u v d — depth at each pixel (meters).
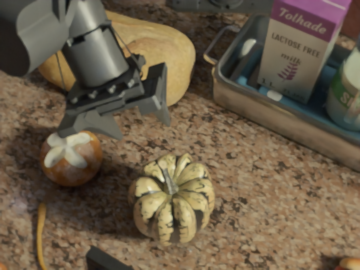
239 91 0.755
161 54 0.739
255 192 0.748
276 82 0.778
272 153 0.780
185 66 0.763
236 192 0.748
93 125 0.535
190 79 0.820
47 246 0.709
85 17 0.457
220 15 0.924
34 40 0.404
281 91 0.789
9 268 0.694
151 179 0.619
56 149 0.724
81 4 0.451
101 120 0.560
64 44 0.470
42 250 0.706
